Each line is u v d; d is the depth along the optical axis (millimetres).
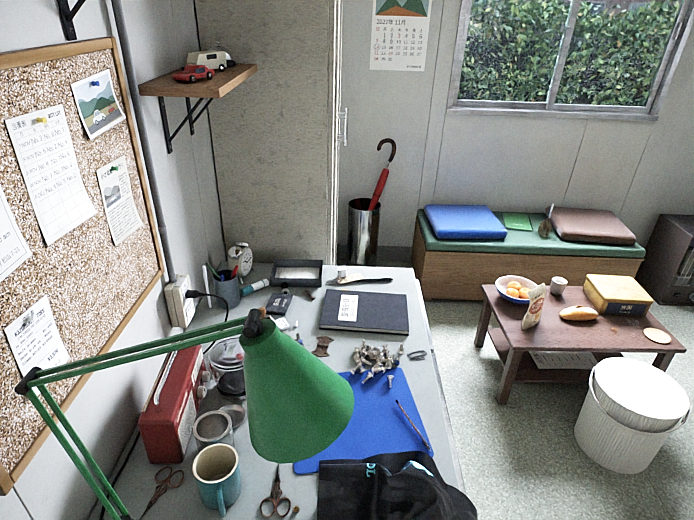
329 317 1314
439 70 2432
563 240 2482
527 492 1639
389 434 983
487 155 2666
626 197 2778
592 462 1754
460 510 835
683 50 2349
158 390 861
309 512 832
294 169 1500
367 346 1225
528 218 2697
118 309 882
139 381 1013
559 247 2418
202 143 1383
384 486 800
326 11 1258
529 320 1867
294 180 1520
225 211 1587
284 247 1656
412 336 1276
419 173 2735
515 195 2791
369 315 1328
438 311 2583
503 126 2576
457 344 2338
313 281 1467
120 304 889
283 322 1304
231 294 1344
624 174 2702
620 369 1733
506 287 2111
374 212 2637
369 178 2760
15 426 614
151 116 1025
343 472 824
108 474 892
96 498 851
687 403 1592
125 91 869
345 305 1368
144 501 842
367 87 2487
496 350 2131
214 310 1357
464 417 1928
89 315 783
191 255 1322
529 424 1905
